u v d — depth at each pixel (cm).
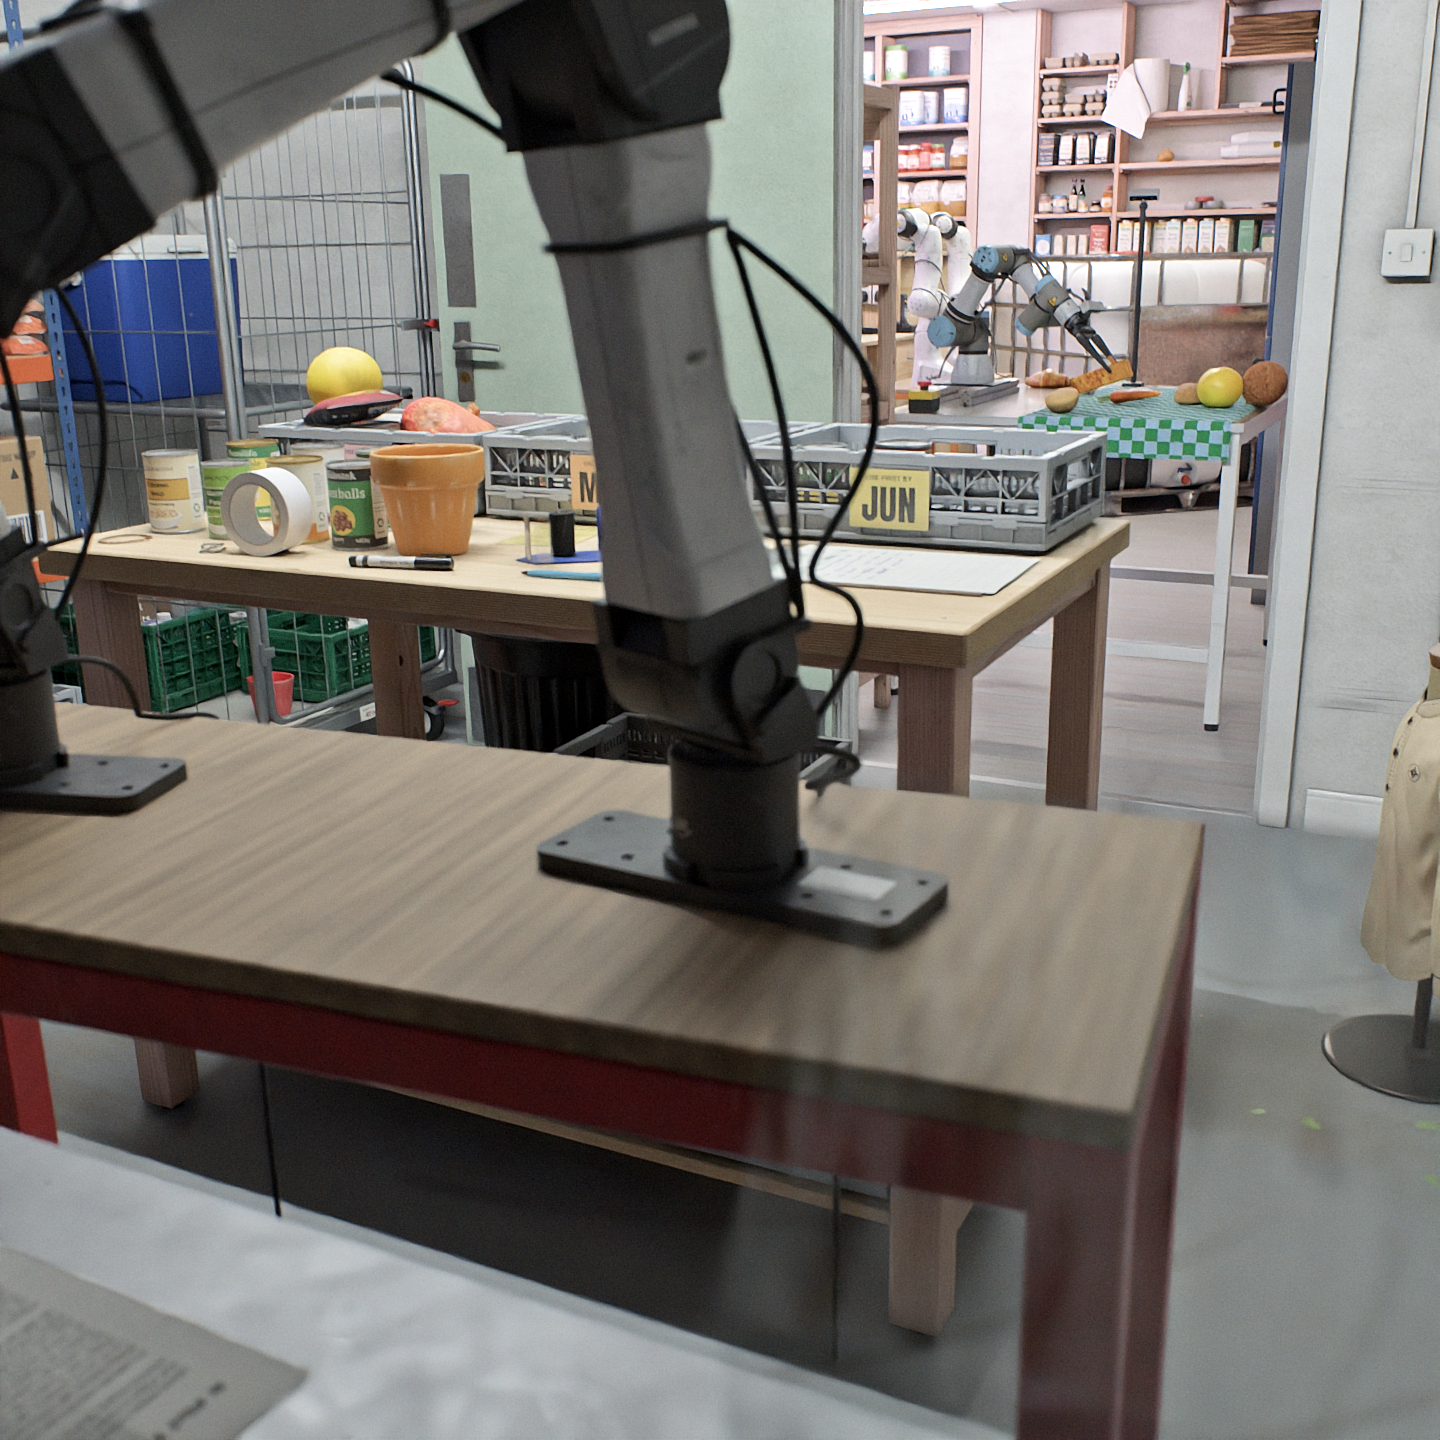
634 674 70.7
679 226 62.7
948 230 671.3
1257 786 346.4
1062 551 193.5
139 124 47.3
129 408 346.4
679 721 70.3
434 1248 201.4
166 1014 71.3
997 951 68.3
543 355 371.7
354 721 376.8
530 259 366.0
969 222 923.8
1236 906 301.2
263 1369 47.0
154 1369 47.1
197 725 103.9
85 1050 253.9
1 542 85.9
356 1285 50.9
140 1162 221.9
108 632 212.5
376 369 250.3
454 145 363.9
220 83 49.4
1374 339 308.5
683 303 64.0
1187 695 443.3
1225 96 863.6
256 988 68.6
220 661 386.4
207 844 82.5
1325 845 330.9
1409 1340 181.3
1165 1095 84.4
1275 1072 240.5
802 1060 59.6
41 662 88.4
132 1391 46.2
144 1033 72.1
